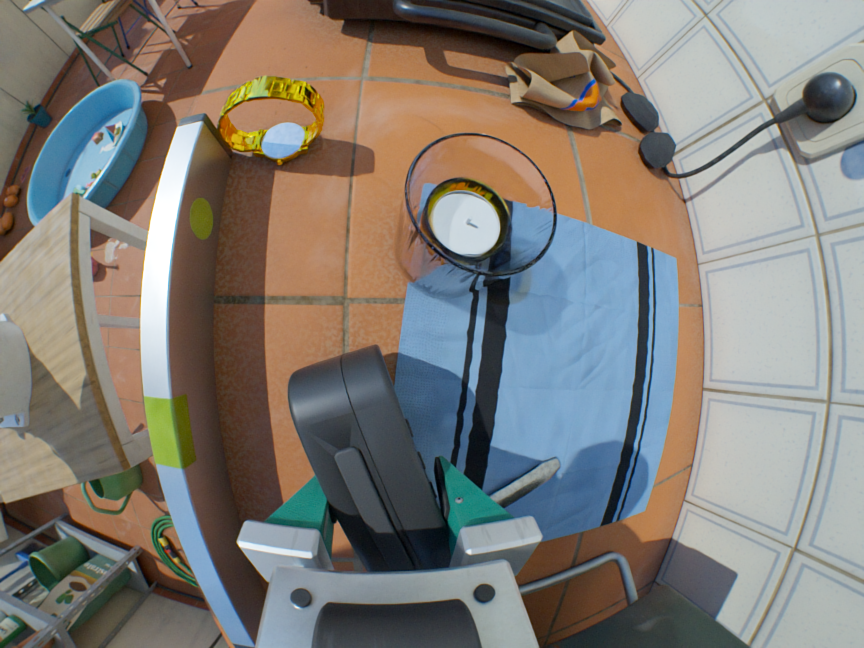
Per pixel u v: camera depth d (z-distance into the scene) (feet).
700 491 0.637
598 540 0.631
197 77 3.320
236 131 0.584
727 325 0.661
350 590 0.178
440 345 0.609
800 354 0.371
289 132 0.578
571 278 0.677
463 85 0.696
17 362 0.492
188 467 0.373
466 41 0.726
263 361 0.552
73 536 1.816
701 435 0.709
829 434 0.241
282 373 0.556
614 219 0.729
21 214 2.364
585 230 0.698
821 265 0.305
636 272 0.721
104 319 1.787
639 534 0.658
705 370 0.743
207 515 0.382
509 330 0.637
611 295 0.695
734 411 0.588
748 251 0.563
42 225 0.619
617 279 0.705
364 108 0.641
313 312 0.579
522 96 0.664
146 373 0.362
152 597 2.005
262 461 0.528
